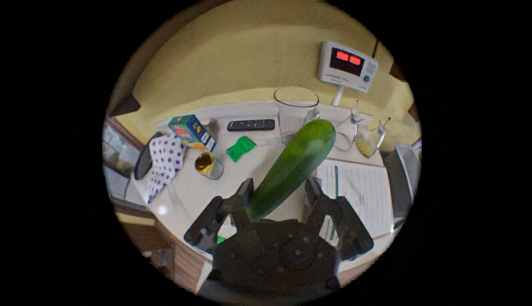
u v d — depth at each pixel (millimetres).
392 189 149
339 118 279
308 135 98
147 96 273
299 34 120
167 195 213
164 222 159
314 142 93
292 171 98
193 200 205
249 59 201
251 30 126
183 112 399
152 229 563
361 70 110
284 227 55
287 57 183
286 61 193
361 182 165
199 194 214
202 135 235
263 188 109
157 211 177
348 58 104
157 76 197
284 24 104
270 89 279
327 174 199
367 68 97
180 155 290
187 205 197
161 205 192
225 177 235
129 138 555
